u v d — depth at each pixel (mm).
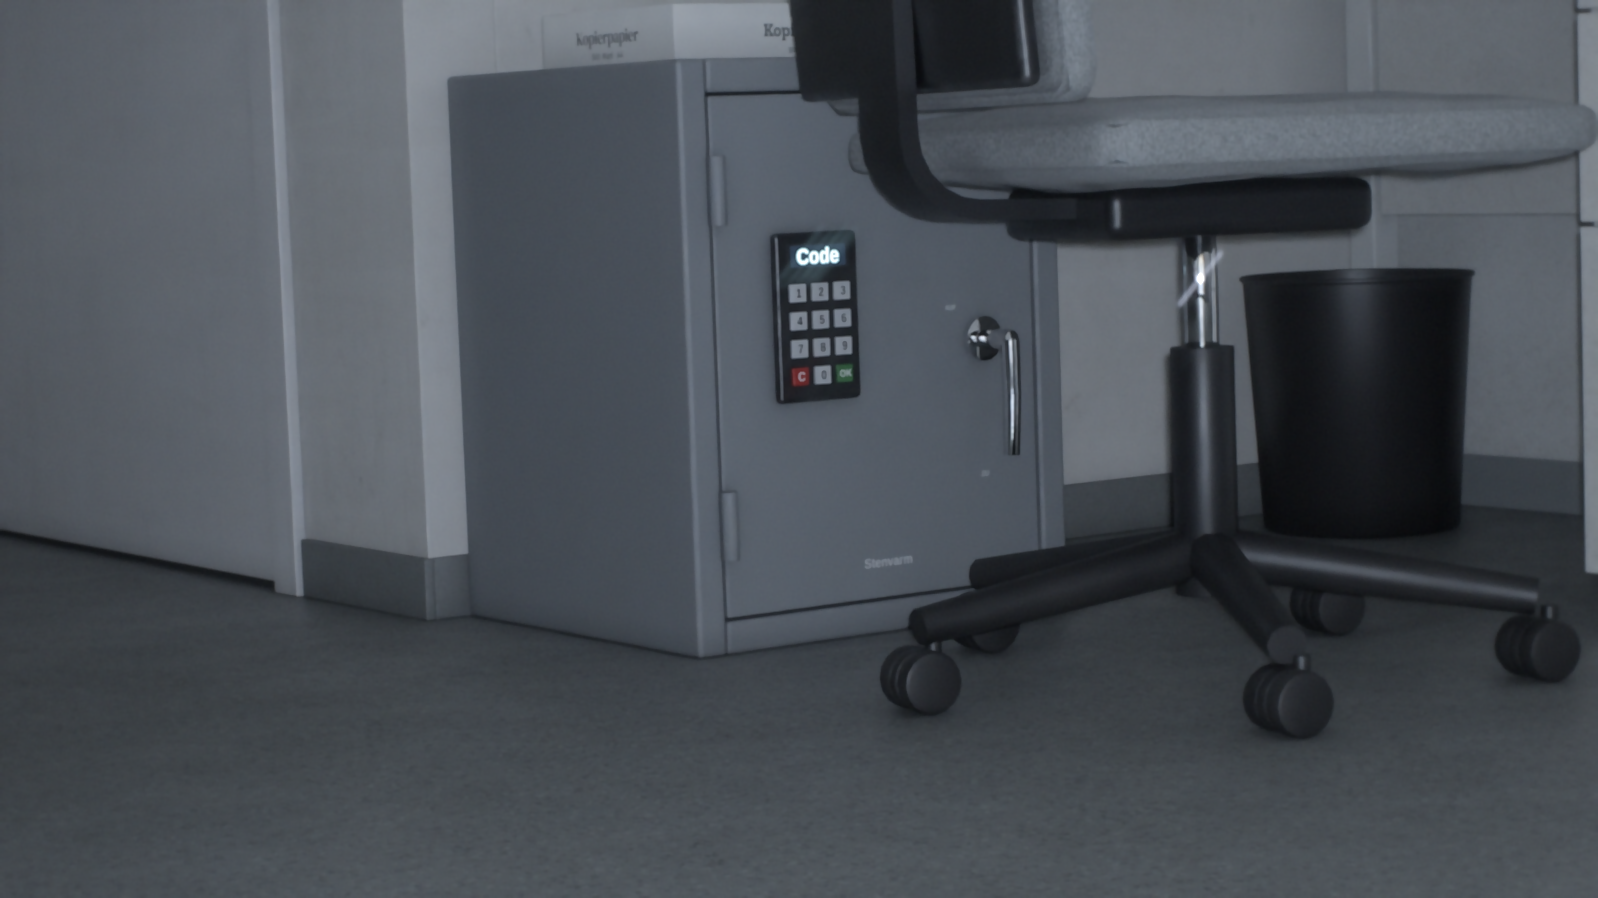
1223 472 2637
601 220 2942
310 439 3360
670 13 2940
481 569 3168
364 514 3278
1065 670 2744
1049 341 3082
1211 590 2575
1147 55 3679
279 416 3381
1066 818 2147
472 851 2110
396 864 2079
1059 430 3095
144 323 3664
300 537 3381
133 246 3671
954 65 2441
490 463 3137
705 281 2853
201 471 3576
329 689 2781
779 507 2914
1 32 3927
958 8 2420
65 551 3866
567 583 3040
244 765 2442
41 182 3866
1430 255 3846
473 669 2863
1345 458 3539
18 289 3948
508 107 3057
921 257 2991
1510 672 2632
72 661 2992
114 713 2697
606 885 1998
